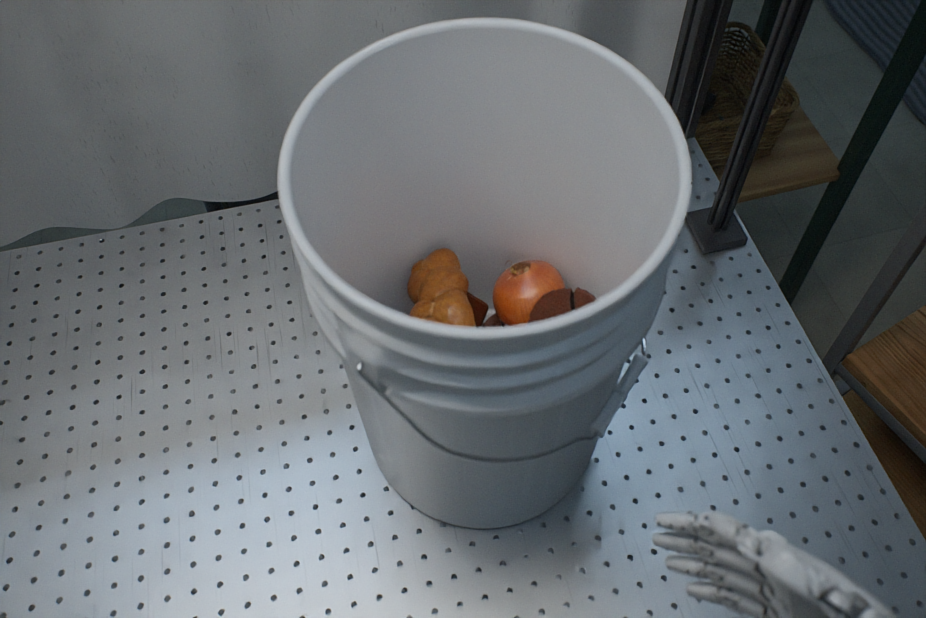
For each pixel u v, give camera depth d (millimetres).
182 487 823
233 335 928
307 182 616
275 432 857
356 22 895
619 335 553
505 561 775
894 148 2097
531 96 699
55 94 862
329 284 508
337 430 857
